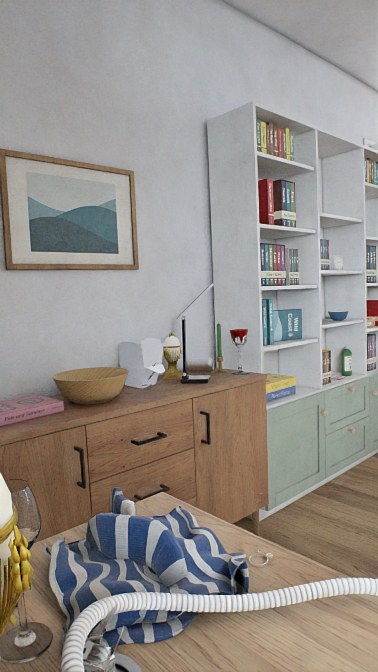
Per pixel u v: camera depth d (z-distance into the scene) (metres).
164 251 2.177
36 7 1.701
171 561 0.404
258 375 2.044
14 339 1.710
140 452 1.616
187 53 2.220
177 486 1.741
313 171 2.458
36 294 1.760
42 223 1.755
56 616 0.384
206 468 1.843
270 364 2.712
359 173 2.810
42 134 1.745
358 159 2.805
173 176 2.194
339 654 0.329
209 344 2.407
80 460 1.412
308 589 0.372
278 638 0.349
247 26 2.506
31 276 1.744
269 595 0.370
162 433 1.647
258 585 0.415
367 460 3.055
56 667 0.328
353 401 2.795
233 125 2.172
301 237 2.557
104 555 0.446
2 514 0.247
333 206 2.965
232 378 2.001
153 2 2.068
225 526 0.526
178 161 2.211
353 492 2.587
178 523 0.520
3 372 1.687
